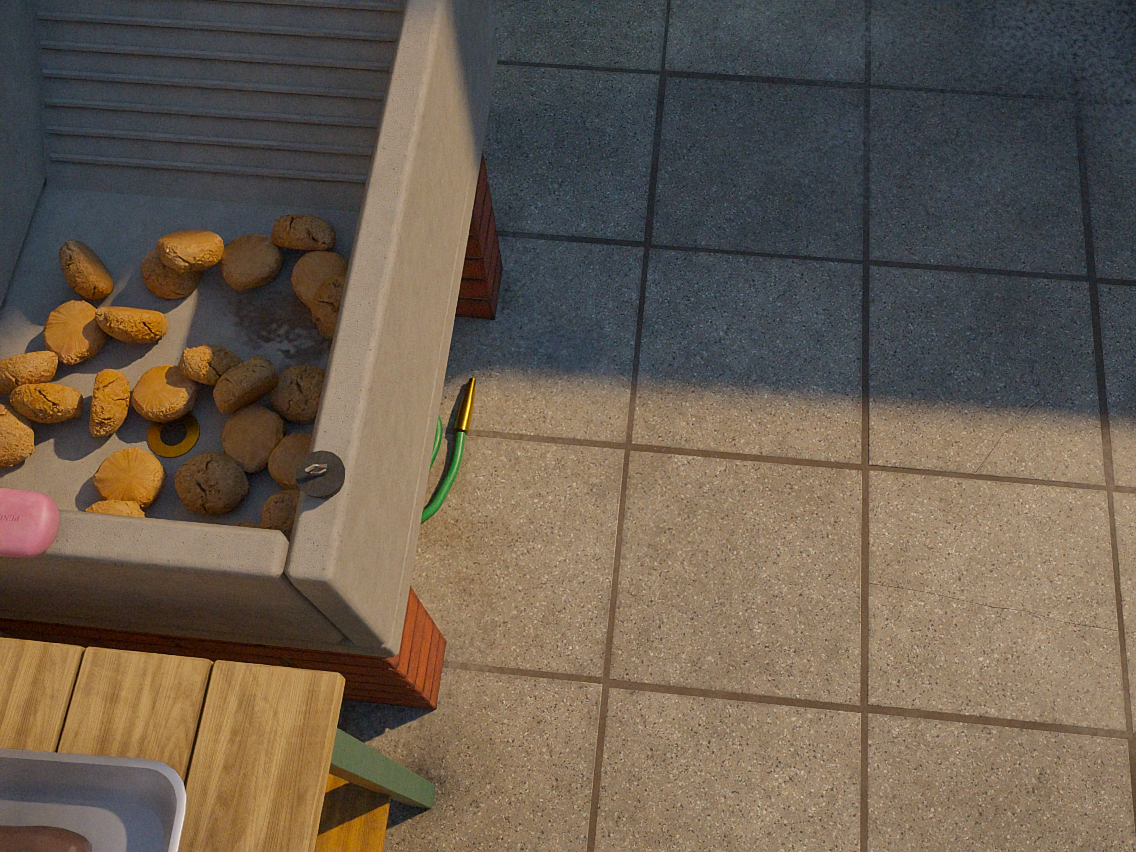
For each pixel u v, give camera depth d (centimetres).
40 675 93.9
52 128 135.6
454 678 172.3
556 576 178.1
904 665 170.9
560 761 167.0
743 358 192.1
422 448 122.2
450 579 178.4
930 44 217.1
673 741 167.7
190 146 135.4
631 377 191.4
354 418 95.8
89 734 91.8
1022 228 200.4
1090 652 170.8
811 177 206.0
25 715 92.6
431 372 123.5
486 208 176.2
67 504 122.3
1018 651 171.2
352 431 95.4
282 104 132.8
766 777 165.2
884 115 210.9
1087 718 167.0
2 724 92.4
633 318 195.7
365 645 113.8
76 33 132.5
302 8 129.2
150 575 93.9
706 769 165.9
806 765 165.7
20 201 133.2
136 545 91.8
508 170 208.7
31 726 92.2
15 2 128.7
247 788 89.8
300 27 129.9
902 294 195.9
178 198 137.5
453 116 123.3
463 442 186.0
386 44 129.5
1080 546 177.3
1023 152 206.7
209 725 91.8
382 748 168.6
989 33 217.7
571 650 173.4
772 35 219.2
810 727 167.8
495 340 194.9
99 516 93.5
